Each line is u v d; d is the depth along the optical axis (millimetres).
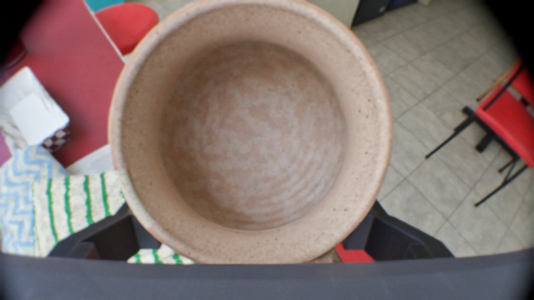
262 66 142
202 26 74
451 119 1640
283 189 162
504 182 1136
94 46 402
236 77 148
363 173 85
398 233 85
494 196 1373
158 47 71
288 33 80
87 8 468
